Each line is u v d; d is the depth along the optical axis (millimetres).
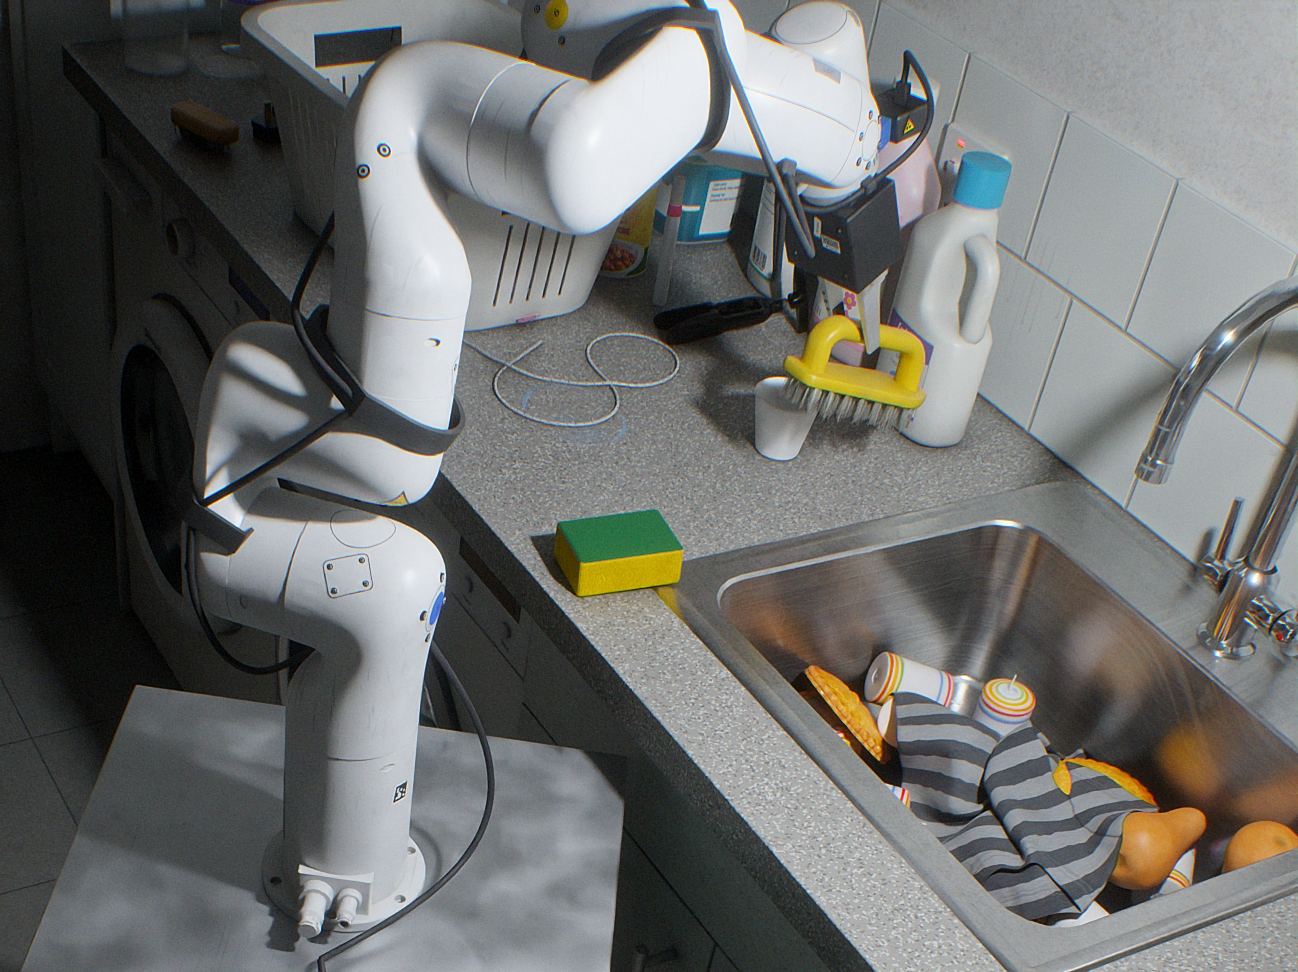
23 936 2431
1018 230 1754
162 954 1326
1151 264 1622
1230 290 1553
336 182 1062
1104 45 1604
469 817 1464
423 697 1894
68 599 2960
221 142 2075
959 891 1326
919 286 1708
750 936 1479
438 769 1501
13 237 2979
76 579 3000
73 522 3114
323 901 1336
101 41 2315
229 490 1141
